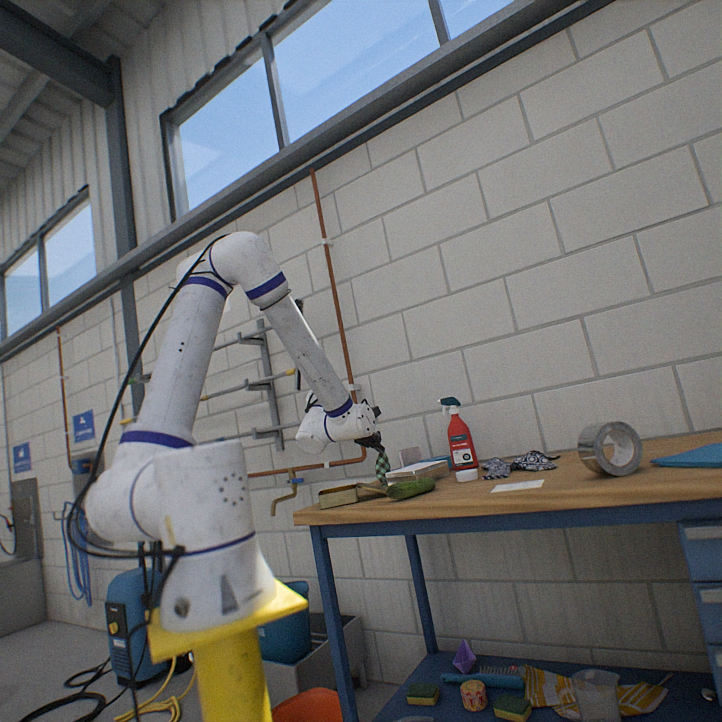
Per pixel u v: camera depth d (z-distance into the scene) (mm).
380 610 1953
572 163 1579
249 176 2308
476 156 1774
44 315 3594
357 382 2053
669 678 1290
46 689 2396
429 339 1864
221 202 2463
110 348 3237
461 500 1077
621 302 1486
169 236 2718
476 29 1659
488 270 1737
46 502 3762
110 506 831
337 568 2086
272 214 2377
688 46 1390
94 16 2975
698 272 1369
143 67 3218
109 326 3251
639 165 1463
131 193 3243
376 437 1536
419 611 1757
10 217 4551
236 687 715
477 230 1765
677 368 1394
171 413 950
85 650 2886
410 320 1914
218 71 2772
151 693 2182
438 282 1850
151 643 664
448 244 1830
